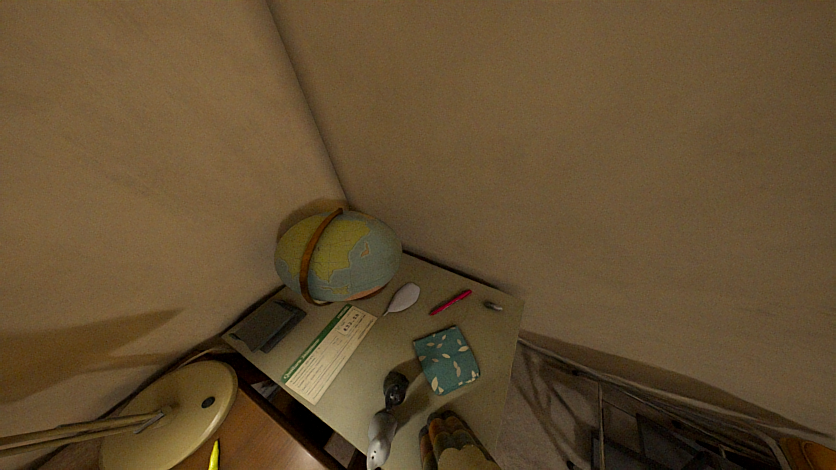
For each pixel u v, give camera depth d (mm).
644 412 809
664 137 184
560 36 163
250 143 306
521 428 760
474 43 190
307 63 284
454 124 261
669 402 574
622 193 238
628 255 306
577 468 663
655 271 307
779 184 176
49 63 160
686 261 272
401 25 203
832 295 227
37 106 164
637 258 303
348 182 501
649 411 812
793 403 422
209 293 375
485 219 385
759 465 614
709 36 135
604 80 172
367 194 507
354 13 212
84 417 308
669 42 143
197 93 234
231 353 510
